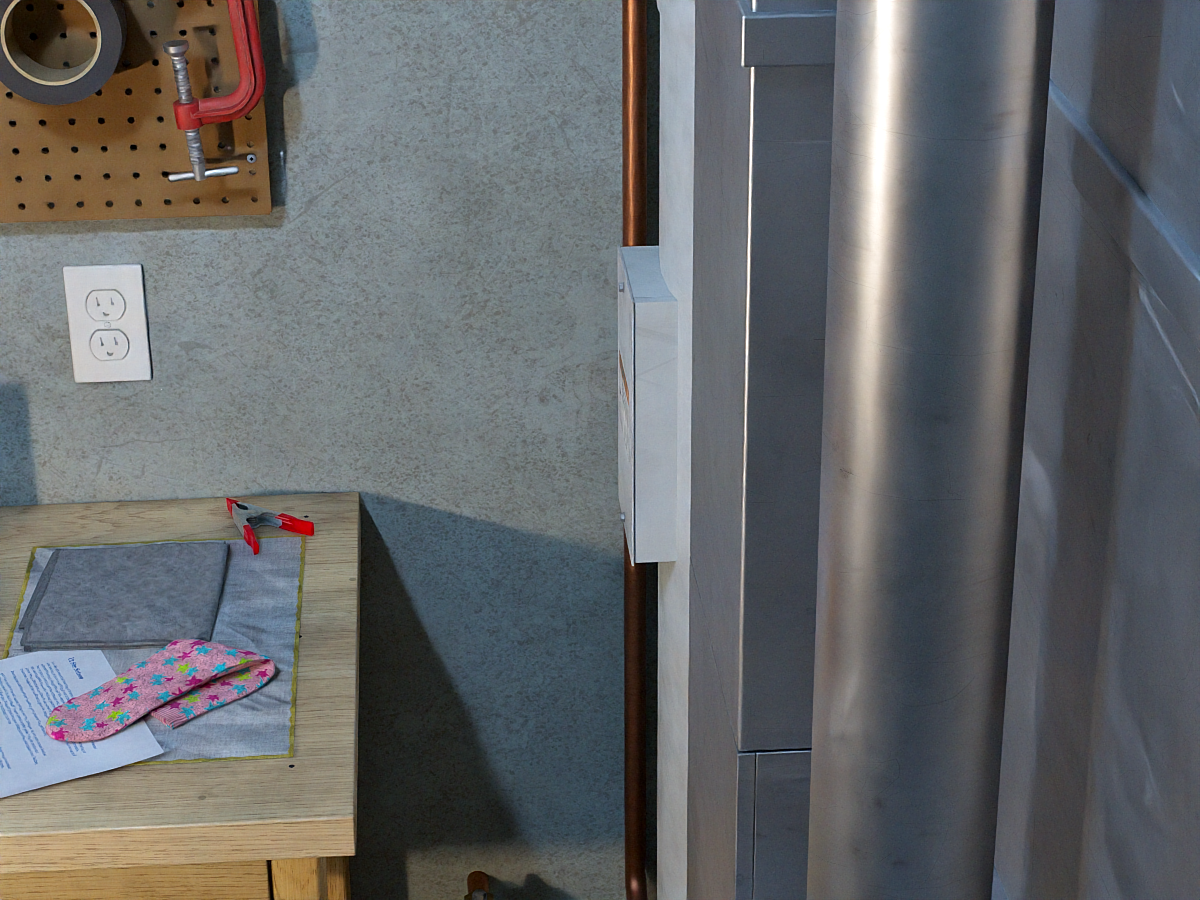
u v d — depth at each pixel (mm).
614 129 2273
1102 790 1018
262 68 2153
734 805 1341
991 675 1013
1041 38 907
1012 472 981
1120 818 992
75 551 2274
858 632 1002
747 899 1359
